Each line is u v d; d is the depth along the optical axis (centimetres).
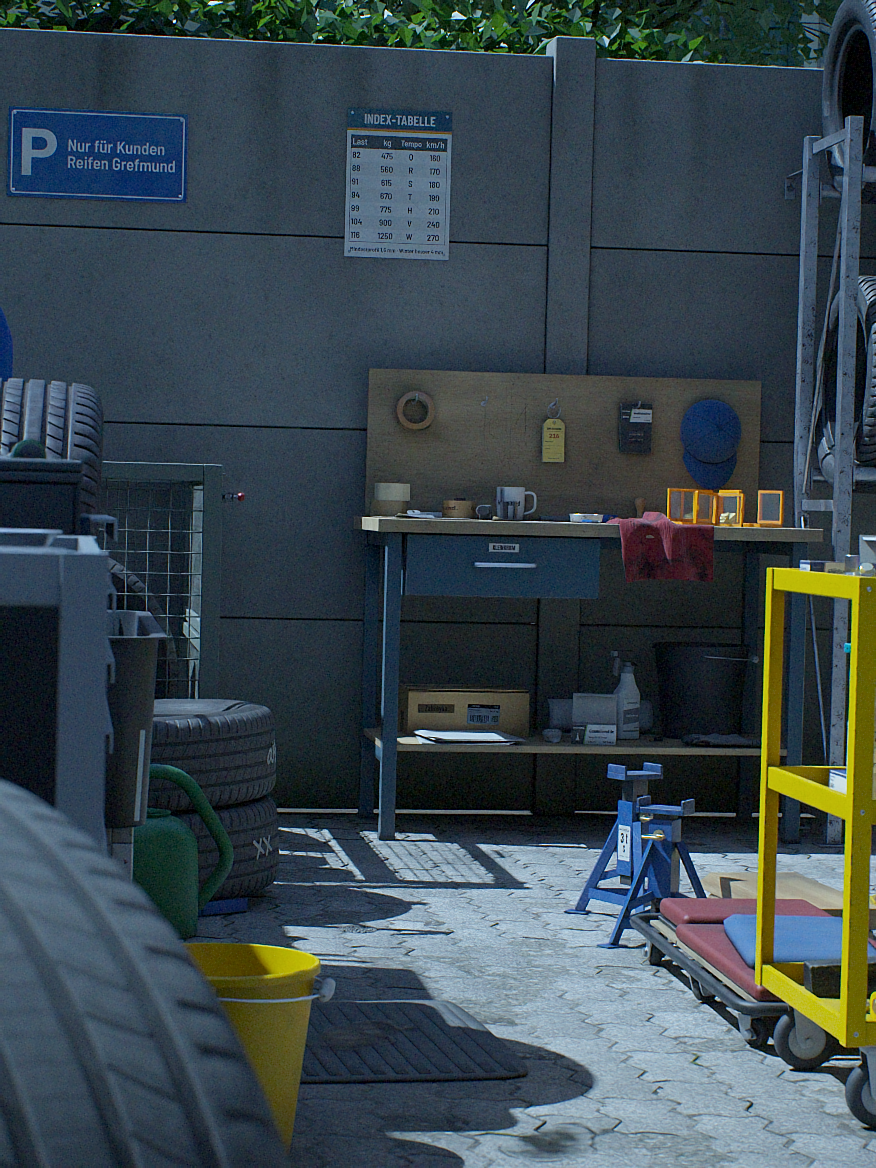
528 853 679.1
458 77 755.2
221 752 563.1
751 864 669.9
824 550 774.8
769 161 768.5
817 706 776.1
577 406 755.1
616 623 767.0
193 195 746.0
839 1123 386.9
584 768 767.1
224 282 748.0
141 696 383.5
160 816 533.2
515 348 760.1
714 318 767.9
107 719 268.3
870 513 776.3
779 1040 421.2
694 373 767.6
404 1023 448.4
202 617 622.1
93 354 743.6
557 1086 406.3
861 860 377.1
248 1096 103.4
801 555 711.1
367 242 752.9
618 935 538.2
